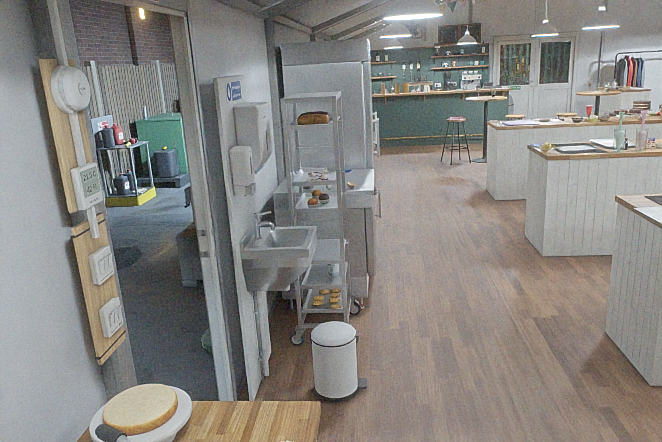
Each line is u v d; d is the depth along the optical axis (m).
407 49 12.674
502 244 5.201
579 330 3.547
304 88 4.358
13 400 1.246
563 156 4.559
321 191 3.776
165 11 2.088
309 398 2.992
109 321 1.504
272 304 4.168
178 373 3.313
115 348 1.575
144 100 9.262
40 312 1.347
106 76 7.980
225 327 2.737
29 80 1.335
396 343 3.515
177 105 10.771
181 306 4.245
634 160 4.534
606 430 2.613
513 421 2.714
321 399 2.978
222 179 2.946
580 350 3.313
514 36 12.486
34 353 1.321
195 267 4.558
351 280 3.943
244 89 2.998
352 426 2.744
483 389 2.984
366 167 4.514
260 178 3.897
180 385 3.186
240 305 2.817
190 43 2.351
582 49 12.494
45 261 1.374
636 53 12.424
